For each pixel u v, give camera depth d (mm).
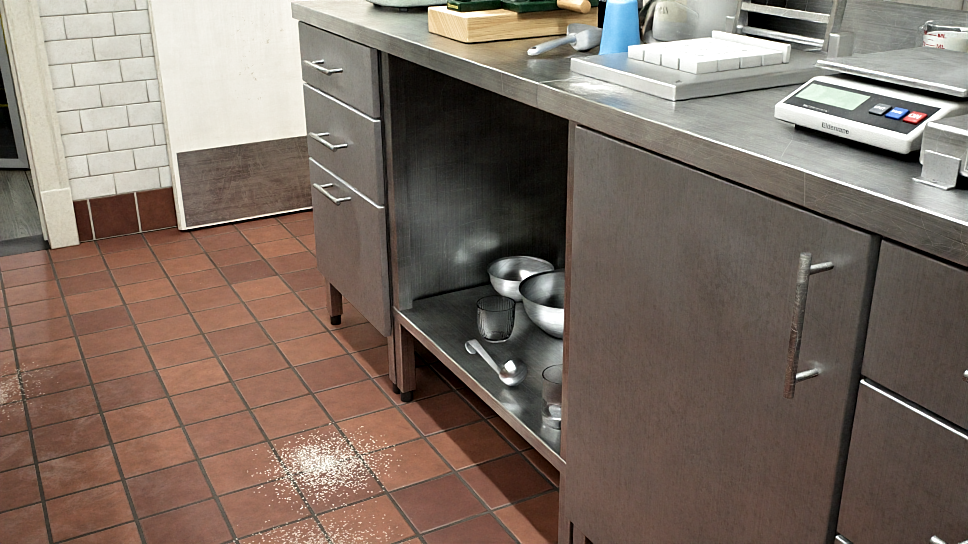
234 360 2566
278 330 2733
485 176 2294
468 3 1825
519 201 2364
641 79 1372
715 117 1232
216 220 3532
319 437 2208
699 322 1233
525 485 2027
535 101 1466
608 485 1510
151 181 3459
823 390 1062
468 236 2327
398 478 2054
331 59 2279
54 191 3291
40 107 3191
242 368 2524
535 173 2359
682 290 1251
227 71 3375
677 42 1538
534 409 1828
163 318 2819
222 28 3319
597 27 1745
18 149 4223
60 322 2797
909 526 990
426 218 2255
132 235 3477
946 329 906
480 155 2268
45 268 3189
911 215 903
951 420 920
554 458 1693
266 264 3203
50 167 3268
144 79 3332
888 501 1008
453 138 2219
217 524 1914
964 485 921
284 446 2175
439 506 1962
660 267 1284
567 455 1611
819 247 1028
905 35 1565
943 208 890
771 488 1169
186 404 2354
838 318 1023
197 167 3434
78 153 3310
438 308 2260
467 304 2279
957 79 1068
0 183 4092
